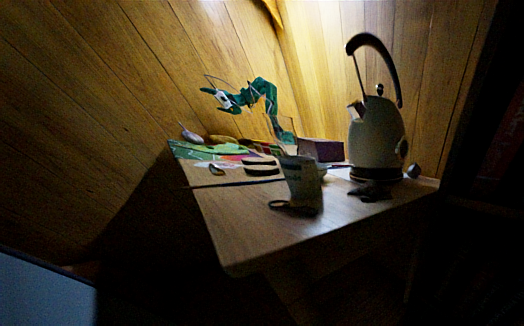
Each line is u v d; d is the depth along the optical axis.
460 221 0.494
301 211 0.286
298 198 0.354
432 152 0.567
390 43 0.546
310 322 0.357
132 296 0.832
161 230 0.956
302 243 0.221
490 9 0.395
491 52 0.212
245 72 0.909
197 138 0.799
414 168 0.529
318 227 0.252
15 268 0.375
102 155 0.791
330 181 0.487
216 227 0.239
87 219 0.839
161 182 0.890
